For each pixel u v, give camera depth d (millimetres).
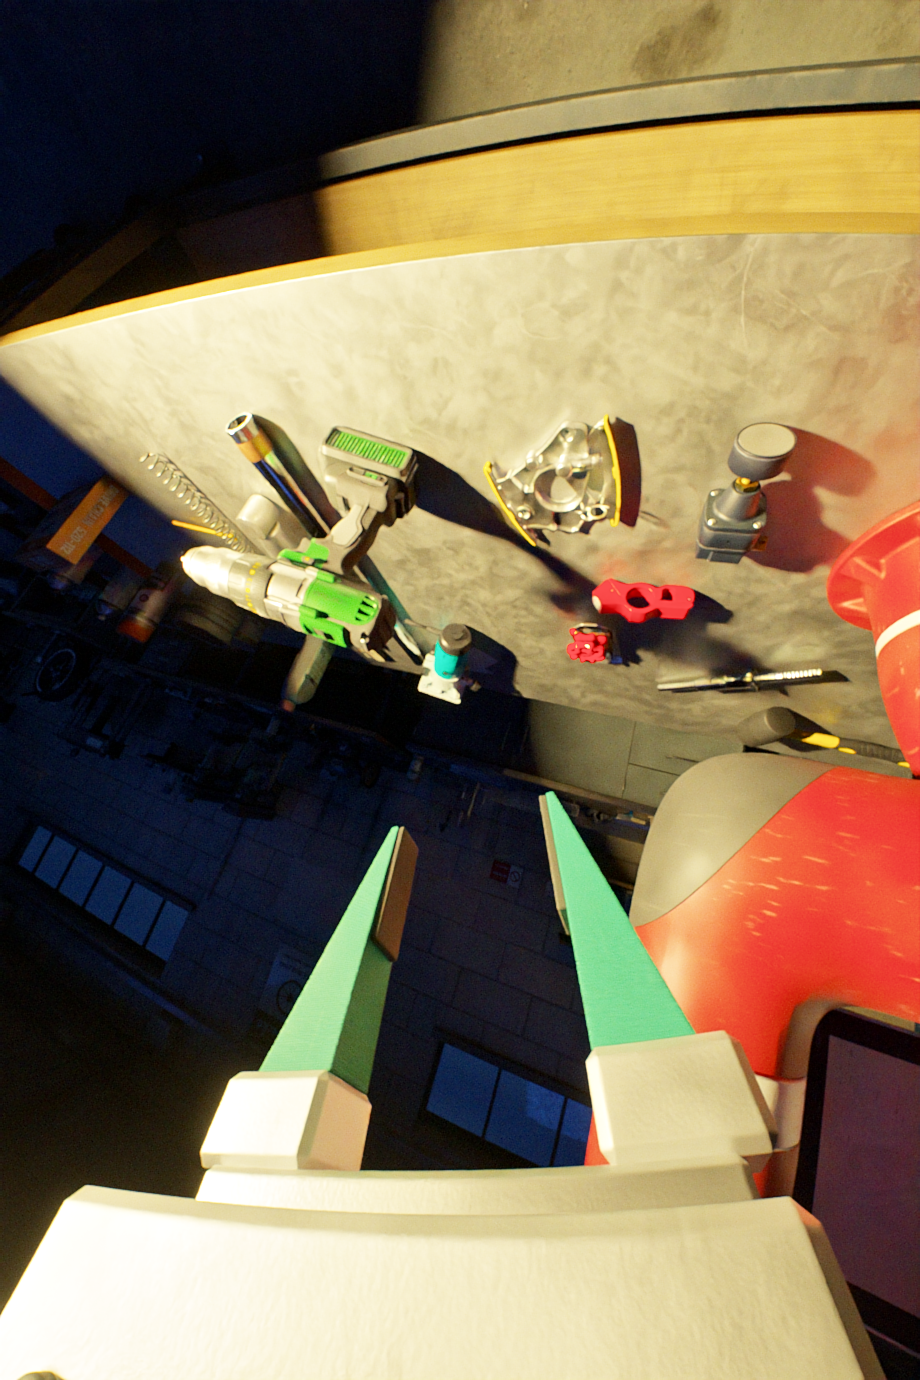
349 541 377
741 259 203
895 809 182
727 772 234
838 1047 223
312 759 2512
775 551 377
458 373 313
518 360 291
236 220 675
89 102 693
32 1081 1926
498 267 241
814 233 184
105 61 633
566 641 666
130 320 339
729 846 205
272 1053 64
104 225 918
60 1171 1586
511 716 2159
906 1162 190
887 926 164
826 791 199
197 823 2920
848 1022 226
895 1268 174
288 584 336
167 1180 1706
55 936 2776
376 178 579
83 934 2743
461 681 849
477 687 857
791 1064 174
